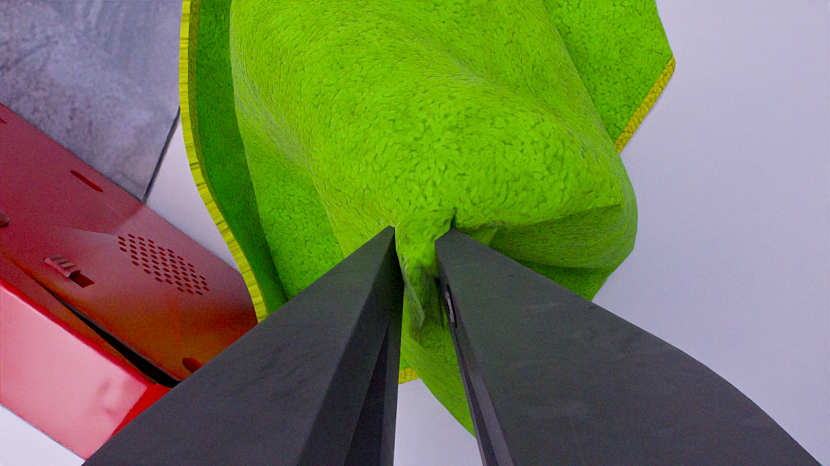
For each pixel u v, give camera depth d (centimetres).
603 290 19.1
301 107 11.5
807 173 19.0
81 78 17.9
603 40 17.9
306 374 6.3
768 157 18.9
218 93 17.1
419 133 9.9
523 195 9.9
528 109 10.2
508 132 9.9
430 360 13.1
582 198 10.0
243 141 17.0
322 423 5.8
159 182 18.5
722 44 18.6
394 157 9.9
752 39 18.6
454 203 9.9
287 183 17.4
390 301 9.6
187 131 15.7
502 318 6.8
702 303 19.3
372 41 11.3
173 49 17.9
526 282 7.6
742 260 19.2
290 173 17.2
